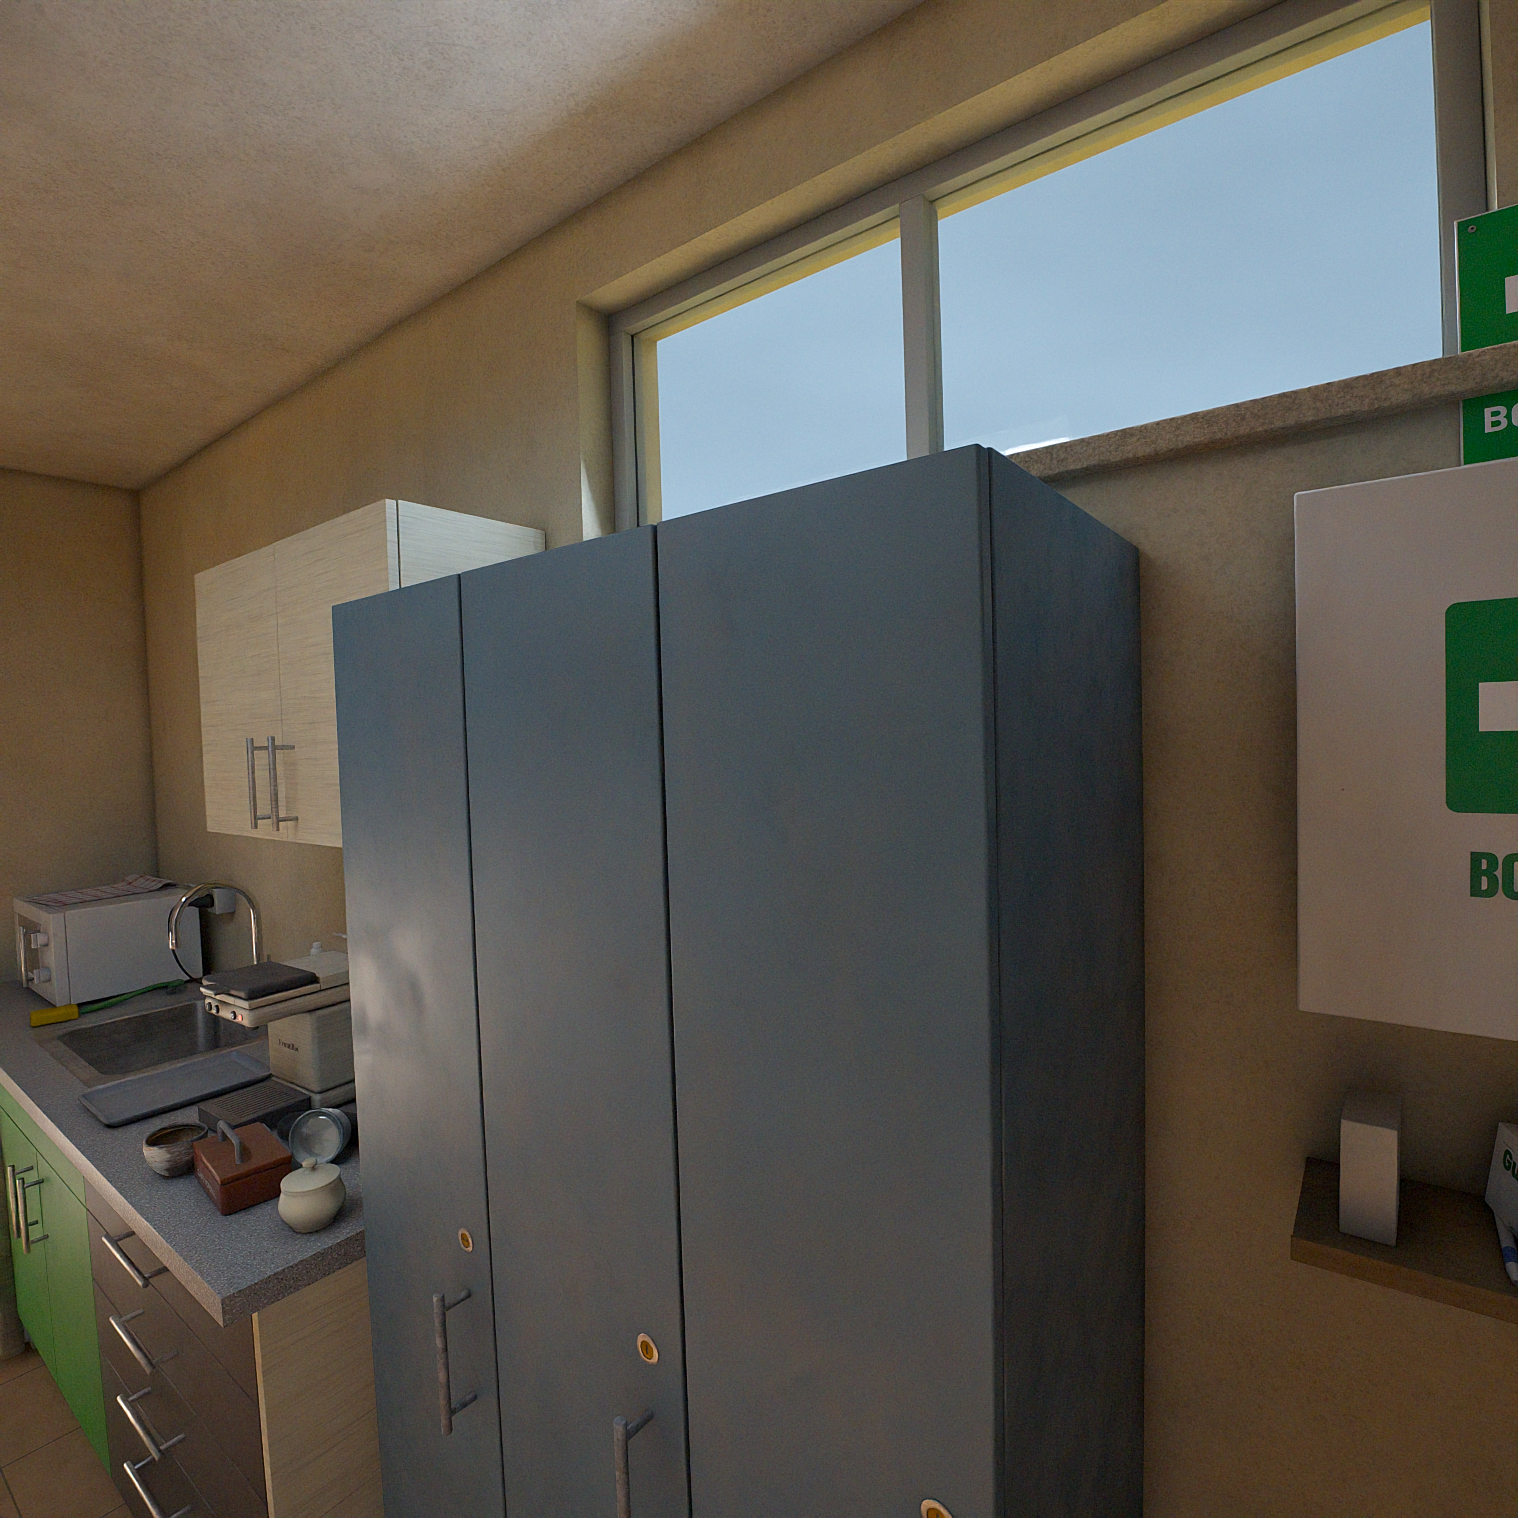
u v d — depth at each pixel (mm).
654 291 1392
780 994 658
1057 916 660
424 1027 987
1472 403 711
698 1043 715
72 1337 1696
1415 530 628
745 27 1037
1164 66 913
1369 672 651
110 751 2743
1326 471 782
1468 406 713
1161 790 886
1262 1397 849
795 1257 661
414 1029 1001
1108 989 783
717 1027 701
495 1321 928
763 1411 690
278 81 1091
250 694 1581
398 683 986
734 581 667
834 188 1137
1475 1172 736
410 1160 1023
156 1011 2180
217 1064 1788
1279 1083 830
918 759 575
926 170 1093
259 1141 1310
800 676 632
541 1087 853
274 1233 1157
